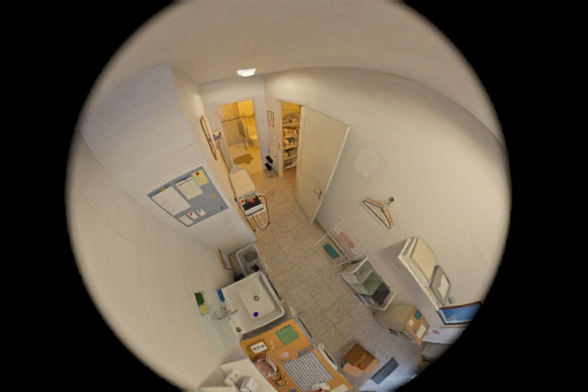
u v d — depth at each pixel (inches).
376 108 26.16
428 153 18.49
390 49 6.24
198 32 4.24
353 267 57.95
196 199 32.29
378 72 18.80
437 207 19.53
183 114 16.41
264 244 84.44
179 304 16.63
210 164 31.77
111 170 9.81
